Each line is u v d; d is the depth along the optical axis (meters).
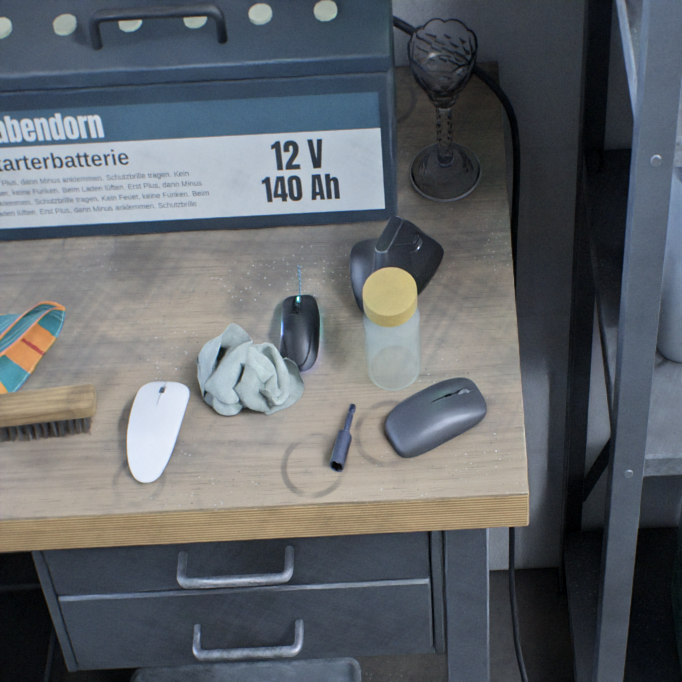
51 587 1.608
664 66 1.301
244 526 1.479
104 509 1.465
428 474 1.474
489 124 1.773
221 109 1.575
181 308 1.618
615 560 1.740
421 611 1.646
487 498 1.460
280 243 1.670
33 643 2.235
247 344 1.518
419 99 1.804
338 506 1.463
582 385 2.207
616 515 1.688
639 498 1.670
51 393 1.502
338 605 1.635
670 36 1.281
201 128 1.590
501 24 1.821
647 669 2.265
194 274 1.647
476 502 1.463
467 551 1.577
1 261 1.671
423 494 1.460
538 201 2.000
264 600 1.626
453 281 1.626
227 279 1.641
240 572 1.594
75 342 1.595
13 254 1.677
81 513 1.463
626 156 1.916
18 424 1.497
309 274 1.640
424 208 1.694
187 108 1.573
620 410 1.578
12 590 2.291
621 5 1.484
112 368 1.572
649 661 2.273
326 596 1.624
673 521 2.435
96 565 1.581
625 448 1.617
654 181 1.382
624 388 1.557
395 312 1.472
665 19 1.270
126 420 1.530
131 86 1.558
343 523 1.479
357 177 1.637
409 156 1.746
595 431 2.292
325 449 1.497
